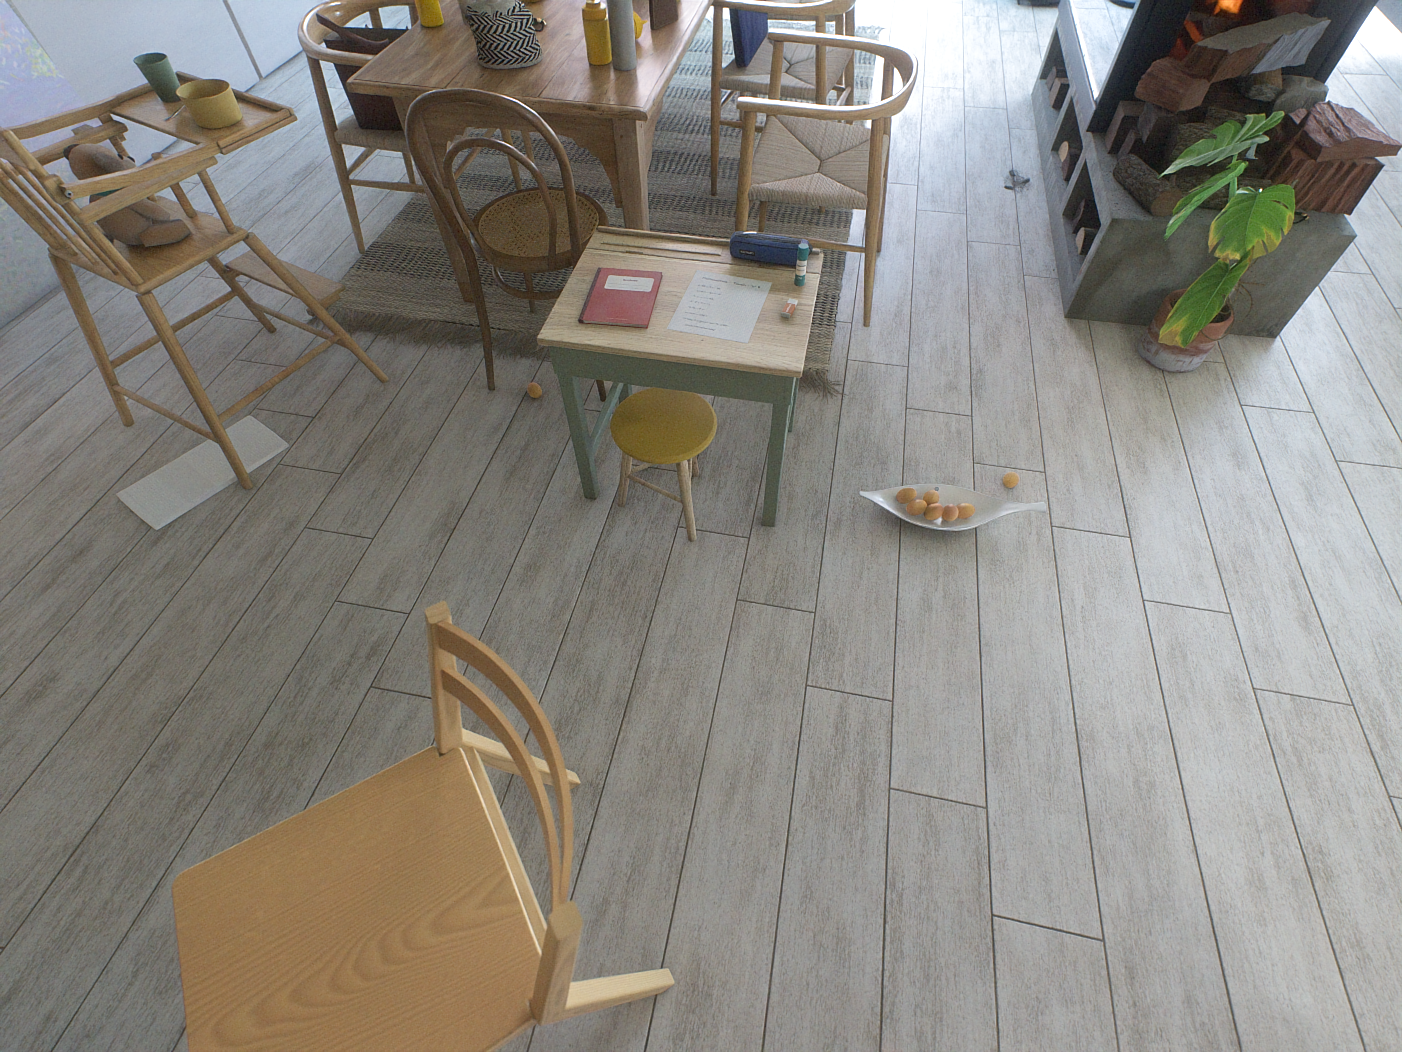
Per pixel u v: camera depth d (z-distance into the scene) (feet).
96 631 5.962
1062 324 8.367
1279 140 7.512
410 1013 3.115
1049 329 8.314
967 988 4.412
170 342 6.012
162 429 7.386
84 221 5.262
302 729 5.432
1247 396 7.595
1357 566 6.284
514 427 7.392
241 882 3.410
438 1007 3.129
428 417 7.487
